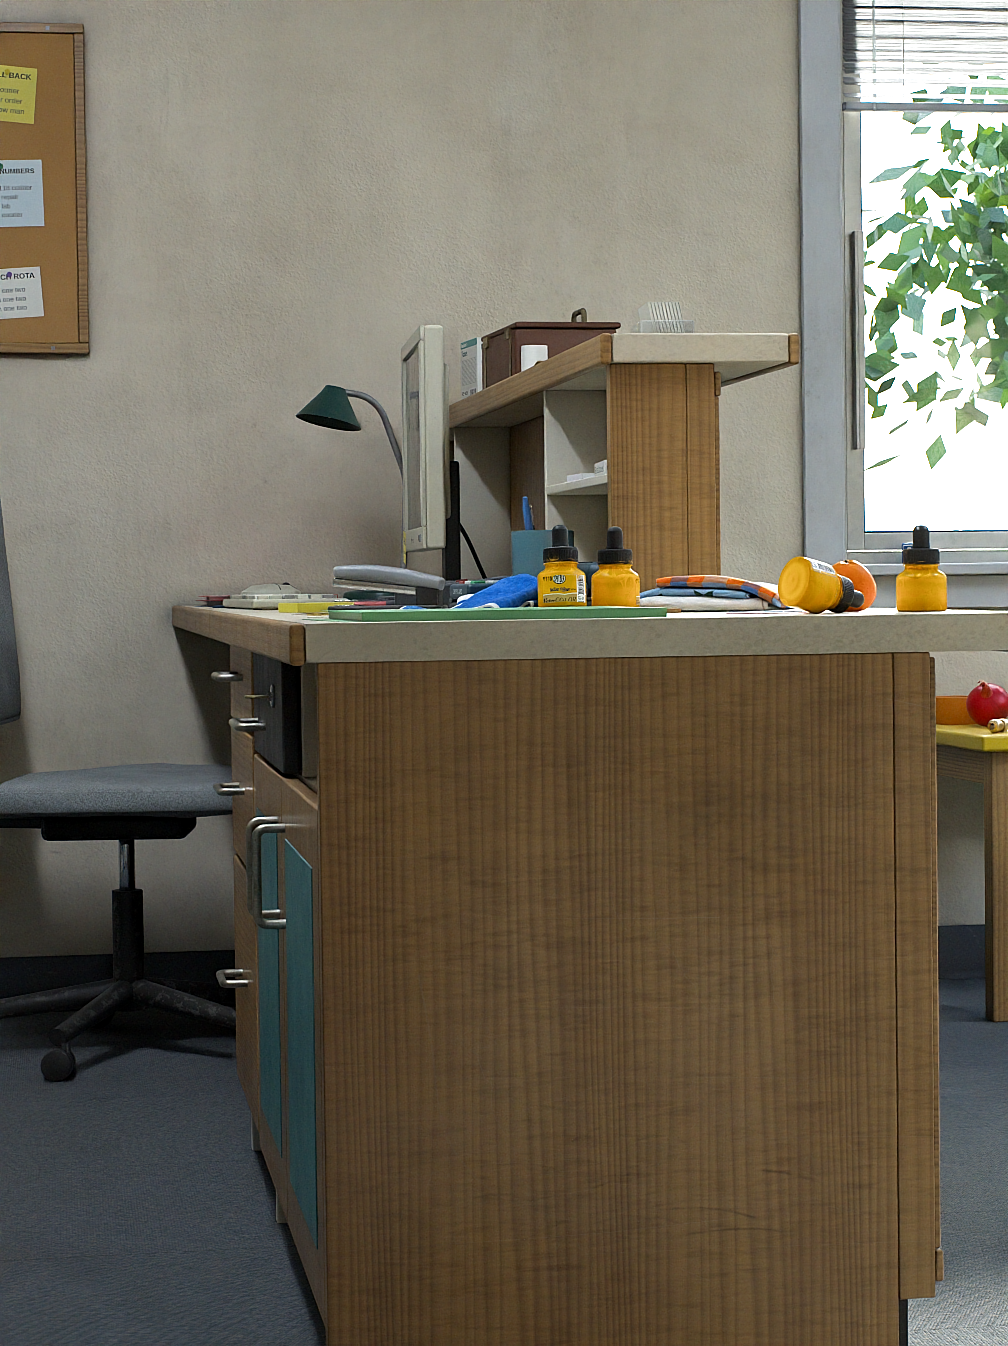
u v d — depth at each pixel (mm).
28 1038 4780
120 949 4608
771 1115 2565
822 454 5266
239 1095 4219
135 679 5092
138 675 5092
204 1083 4325
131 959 4608
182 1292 3046
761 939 2559
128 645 5088
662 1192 2551
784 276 5263
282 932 2945
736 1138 2560
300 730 2912
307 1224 2680
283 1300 3006
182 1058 4557
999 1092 4160
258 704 3244
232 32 5089
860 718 2569
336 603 3504
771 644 2554
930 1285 2593
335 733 2493
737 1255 2563
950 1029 4745
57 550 5064
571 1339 2541
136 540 5085
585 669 2527
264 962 3200
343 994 2500
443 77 5152
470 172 5164
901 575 2766
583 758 2529
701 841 2548
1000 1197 3457
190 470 5097
